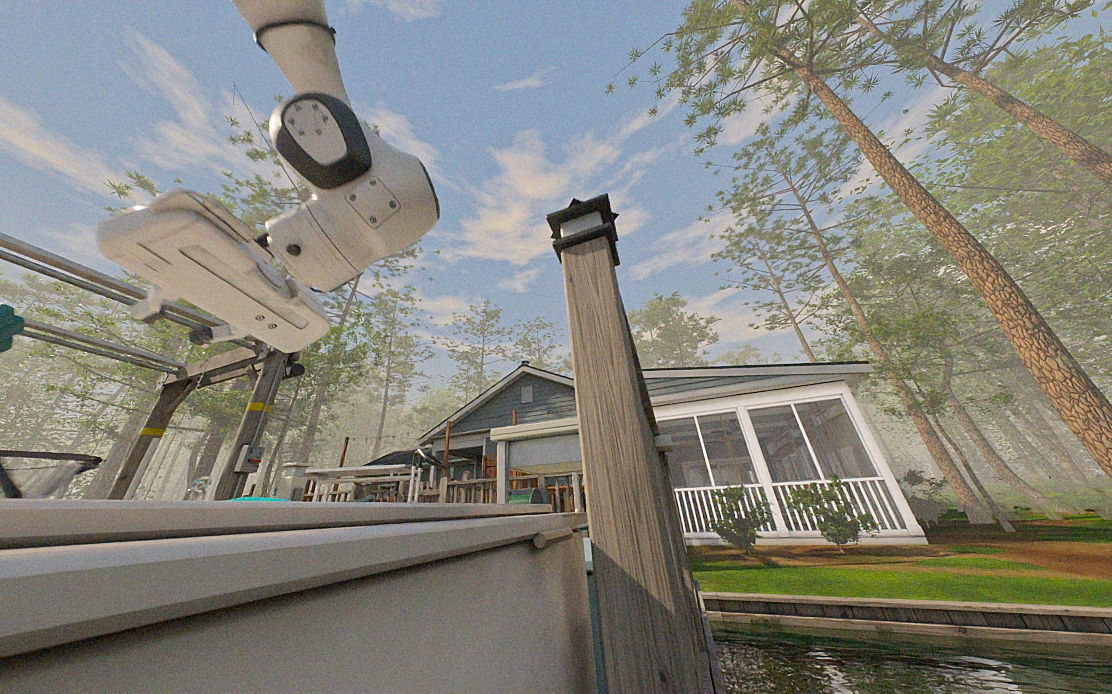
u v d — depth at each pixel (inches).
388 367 986.71
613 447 16.64
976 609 112.75
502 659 9.79
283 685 4.75
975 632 111.15
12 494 7.17
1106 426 155.00
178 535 5.21
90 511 4.43
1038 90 416.35
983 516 323.32
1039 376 173.76
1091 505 360.43
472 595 9.10
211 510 5.57
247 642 4.48
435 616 7.70
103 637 3.51
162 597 3.55
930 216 221.41
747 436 262.70
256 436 125.75
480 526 9.36
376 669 6.10
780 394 265.57
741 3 398.30
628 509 15.23
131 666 3.55
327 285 14.28
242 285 13.23
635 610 13.61
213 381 165.01
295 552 4.83
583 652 16.04
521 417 405.73
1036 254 570.19
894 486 218.83
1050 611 106.97
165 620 3.96
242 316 14.01
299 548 4.89
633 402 17.18
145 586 3.45
